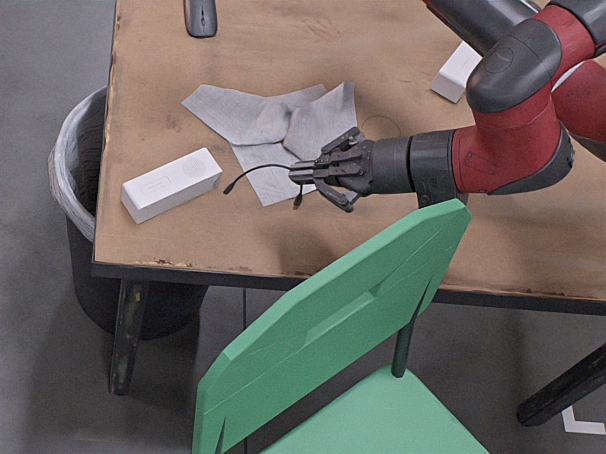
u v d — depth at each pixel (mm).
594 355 1688
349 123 1471
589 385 1731
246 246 1346
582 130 1184
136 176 1400
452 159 1090
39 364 1988
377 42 1570
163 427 1929
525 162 1032
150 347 2022
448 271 1342
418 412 1289
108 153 1420
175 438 1919
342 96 1479
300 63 1536
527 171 1042
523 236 1381
